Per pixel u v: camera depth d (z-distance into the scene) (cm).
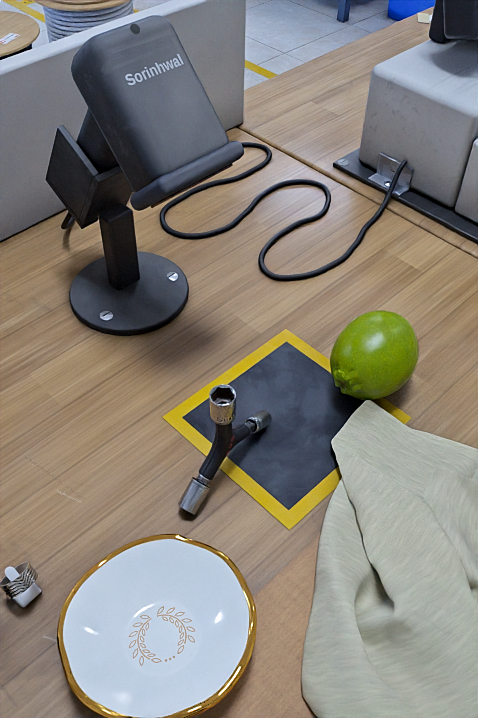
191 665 37.7
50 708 37.3
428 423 50.7
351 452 47.8
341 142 76.5
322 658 37.4
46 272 61.3
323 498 46.3
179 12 64.0
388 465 47.2
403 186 69.5
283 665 38.7
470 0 58.8
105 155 47.9
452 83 62.9
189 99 42.2
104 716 34.4
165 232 65.3
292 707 37.2
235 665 35.9
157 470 47.7
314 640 38.4
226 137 43.6
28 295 59.3
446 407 51.7
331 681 36.3
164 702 35.5
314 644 38.3
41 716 37.0
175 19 64.1
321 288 60.4
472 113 60.2
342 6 317.7
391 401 52.0
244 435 46.6
